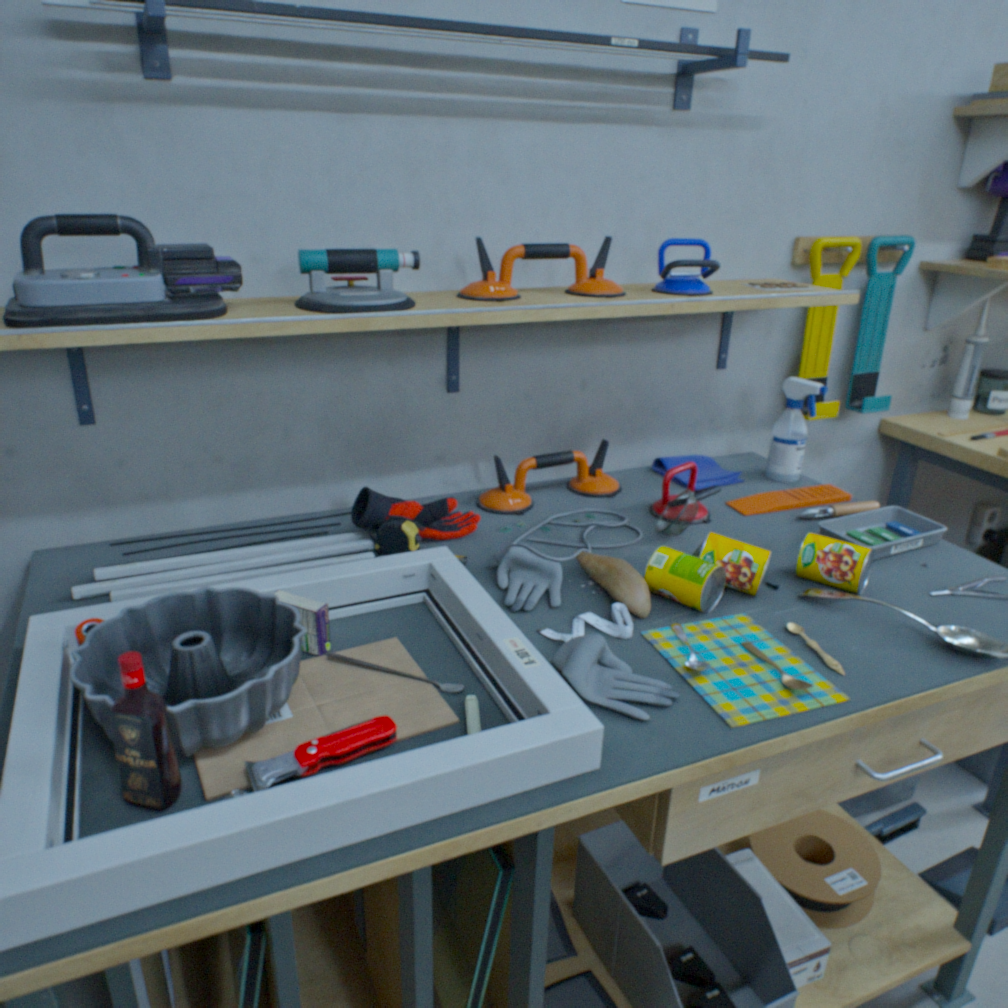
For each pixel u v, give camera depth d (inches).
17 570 55.41
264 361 56.89
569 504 64.36
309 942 58.12
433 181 56.99
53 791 31.53
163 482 57.17
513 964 47.61
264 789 34.38
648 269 66.55
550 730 34.74
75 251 49.88
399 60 53.24
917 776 80.95
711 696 41.00
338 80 52.23
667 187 64.49
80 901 27.60
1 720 38.17
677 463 70.97
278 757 35.17
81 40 46.20
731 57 56.08
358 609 47.78
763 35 62.98
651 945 50.58
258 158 52.04
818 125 68.00
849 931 60.00
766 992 53.97
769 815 41.18
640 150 62.40
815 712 40.18
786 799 41.26
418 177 56.48
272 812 30.00
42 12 45.05
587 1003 54.31
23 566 55.48
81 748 36.16
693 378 72.51
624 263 65.45
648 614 48.68
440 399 63.37
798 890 59.96
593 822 69.43
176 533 57.69
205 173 51.15
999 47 72.60
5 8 44.36
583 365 67.43
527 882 43.48
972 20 70.34
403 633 46.07
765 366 75.35
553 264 62.99
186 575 50.74
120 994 34.23
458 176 57.56
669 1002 49.61
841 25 65.39
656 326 68.90
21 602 56.30
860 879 61.02
